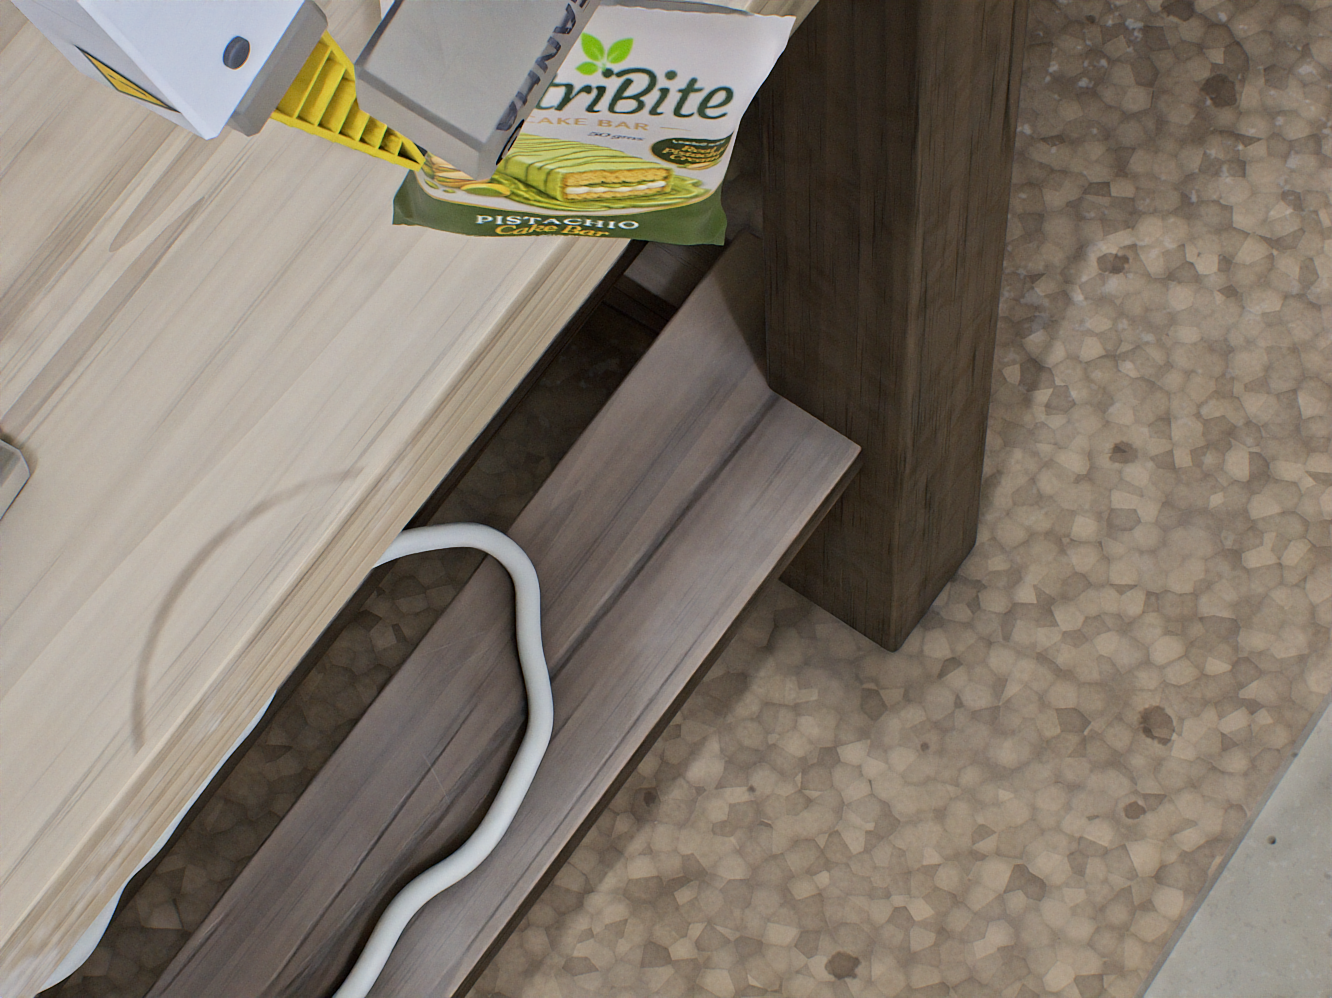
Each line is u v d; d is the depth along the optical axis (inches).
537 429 73.55
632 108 29.70
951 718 71.10
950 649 71.60
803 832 70.38
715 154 30.96
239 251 37.30
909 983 69.26
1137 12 76.44
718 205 34.37
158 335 37.00
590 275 38.58
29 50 38.21
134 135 37.81
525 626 62.29
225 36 27.65
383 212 37.40
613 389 73.81
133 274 37.25
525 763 61.42
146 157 37.72
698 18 28.64
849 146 54.37
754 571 62.91
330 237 37.32
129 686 35.67
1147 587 71.91
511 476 73.21
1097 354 73.72
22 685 35.72
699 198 32.59
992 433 73.18
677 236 33.97
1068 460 72.92
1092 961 69.29
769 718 71.22
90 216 37.50
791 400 63.93
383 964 60.46
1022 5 53.44
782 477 63.51
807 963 69.46
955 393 63.45
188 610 35.93
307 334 36.95
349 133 30.59
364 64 23.66
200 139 37.77
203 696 35.73
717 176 32.00
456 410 37.37
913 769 70.76
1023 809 70.40
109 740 35.48
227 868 70.52
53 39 27.96
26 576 36.12
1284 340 73.68
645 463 63.69
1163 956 69.24
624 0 29.40
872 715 71.17
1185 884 69.76
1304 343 73.65
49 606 36.00
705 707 71.35
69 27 27.10
